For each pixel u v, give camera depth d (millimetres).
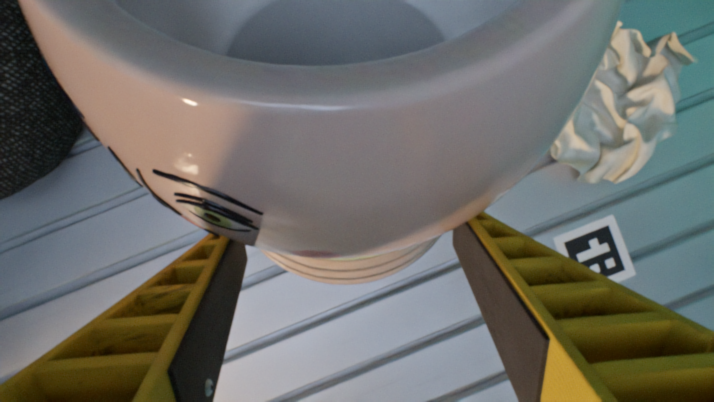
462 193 91
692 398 76
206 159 77
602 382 71
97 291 428
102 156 426
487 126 76
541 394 89
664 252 438
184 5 156
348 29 205
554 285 98
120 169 427
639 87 411
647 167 436
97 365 82
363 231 94
